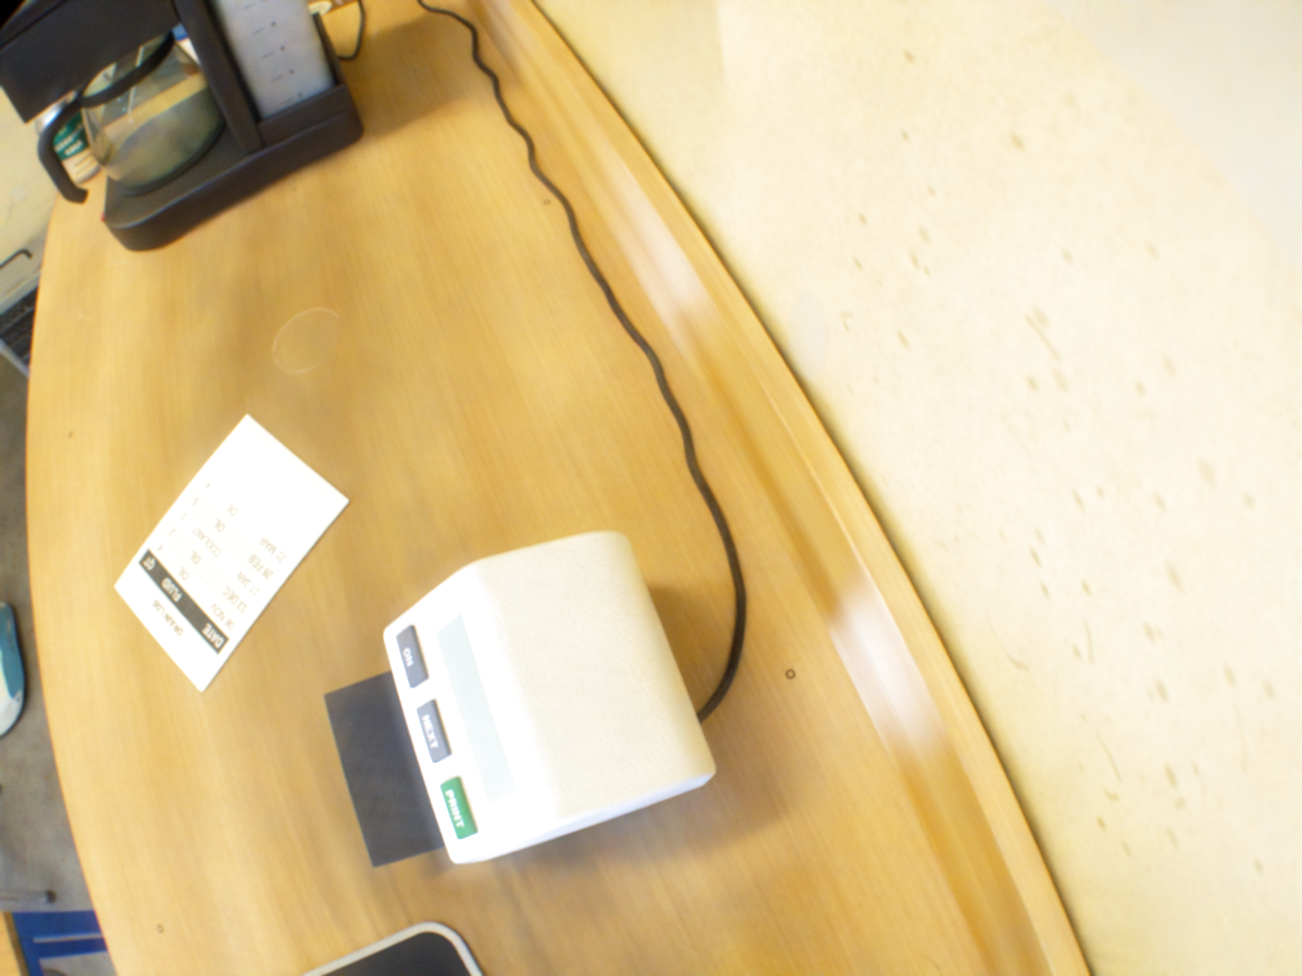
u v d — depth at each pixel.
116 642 0.449
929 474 0.332
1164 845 0.248
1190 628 0.204
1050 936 0.321
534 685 0.336
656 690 0.350
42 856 1.217
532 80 0.558
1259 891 0.195
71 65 0.328
